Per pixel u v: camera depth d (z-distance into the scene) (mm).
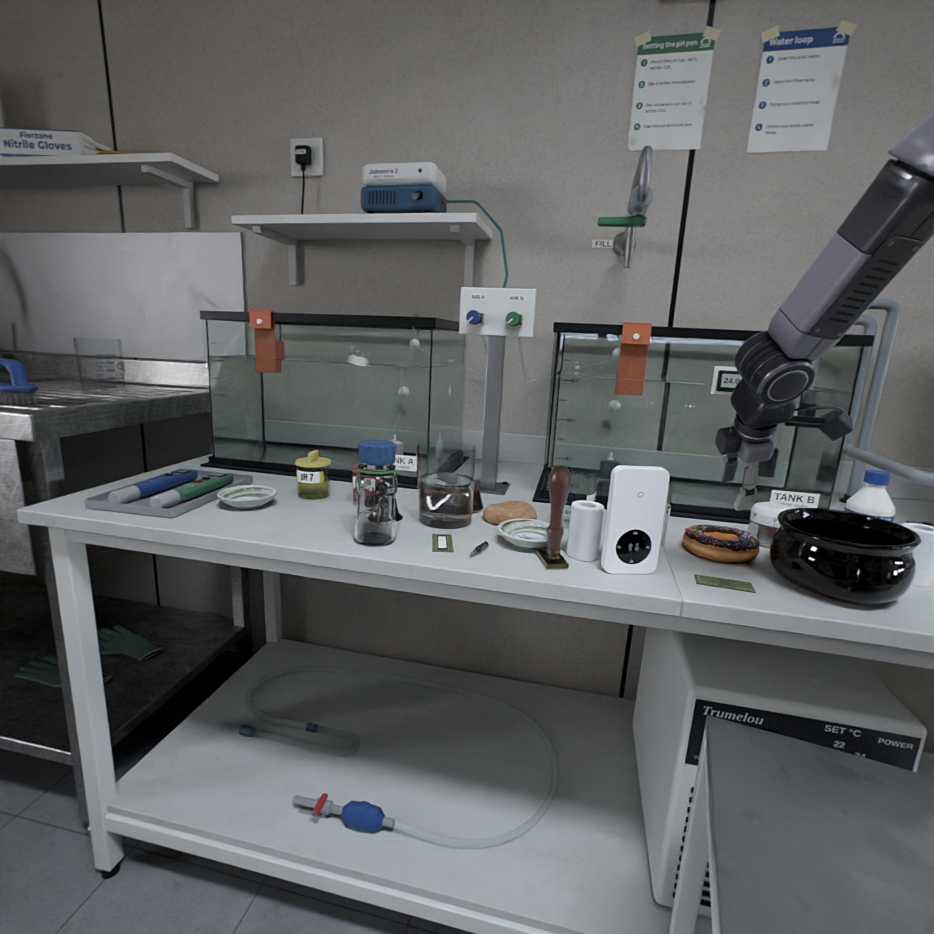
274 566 804
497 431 1057
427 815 1027
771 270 1147
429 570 711
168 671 1376
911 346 1120
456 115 1220
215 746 1174
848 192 1086
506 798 1074
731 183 1128
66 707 1071
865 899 430
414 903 890
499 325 1005
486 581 696
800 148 1087
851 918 415
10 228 1553
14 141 1311
